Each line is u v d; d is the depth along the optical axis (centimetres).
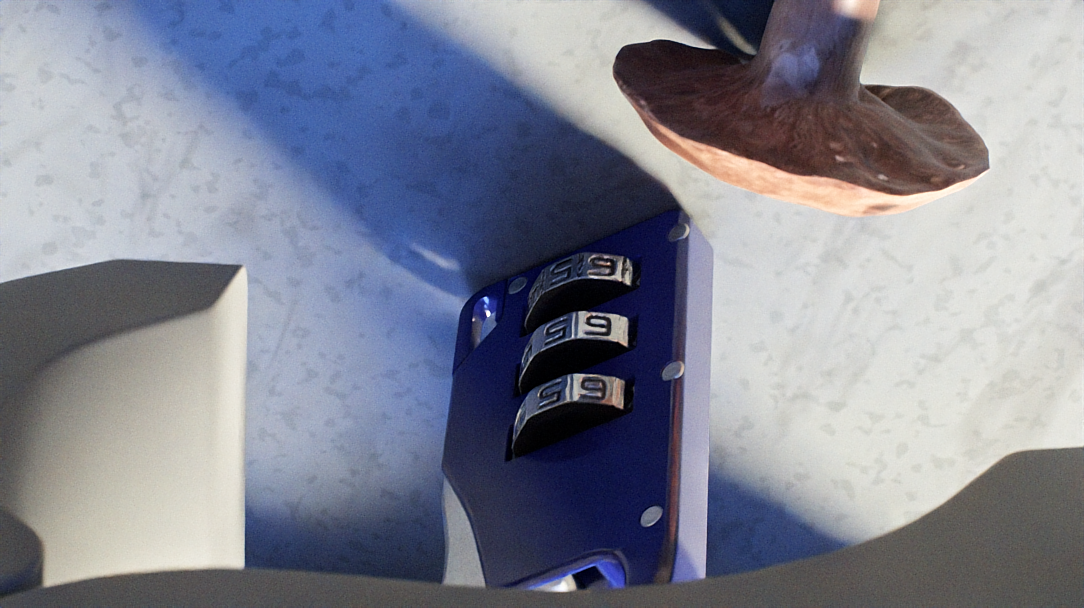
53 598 14.6
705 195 28.7
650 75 25.7
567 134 28.3
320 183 29.0
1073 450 18.9
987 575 15.7
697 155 24.4
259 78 28.0
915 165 24.7
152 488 19.9
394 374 30.9
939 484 31.5
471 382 28.6
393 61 27.8
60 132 28.7
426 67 27.8
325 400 31.2
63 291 20.6
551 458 26.9
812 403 30.7
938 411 30.6
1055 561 16.1
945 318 29.7
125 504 19.6
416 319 30.2
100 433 19.0
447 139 28.4
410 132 28.4
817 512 31.9
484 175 28.7
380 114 28.3
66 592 14.7
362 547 32.9
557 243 29.3
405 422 31.4
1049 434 30.8
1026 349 29.9
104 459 19.2
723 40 27.3
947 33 27.0
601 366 27.5
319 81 28.0
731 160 24.0
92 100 28.4
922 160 24.8
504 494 26.9
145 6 27.5
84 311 19.7
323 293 30.1
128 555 19.8
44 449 18.2
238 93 28.2
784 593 15.2
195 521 20.7
